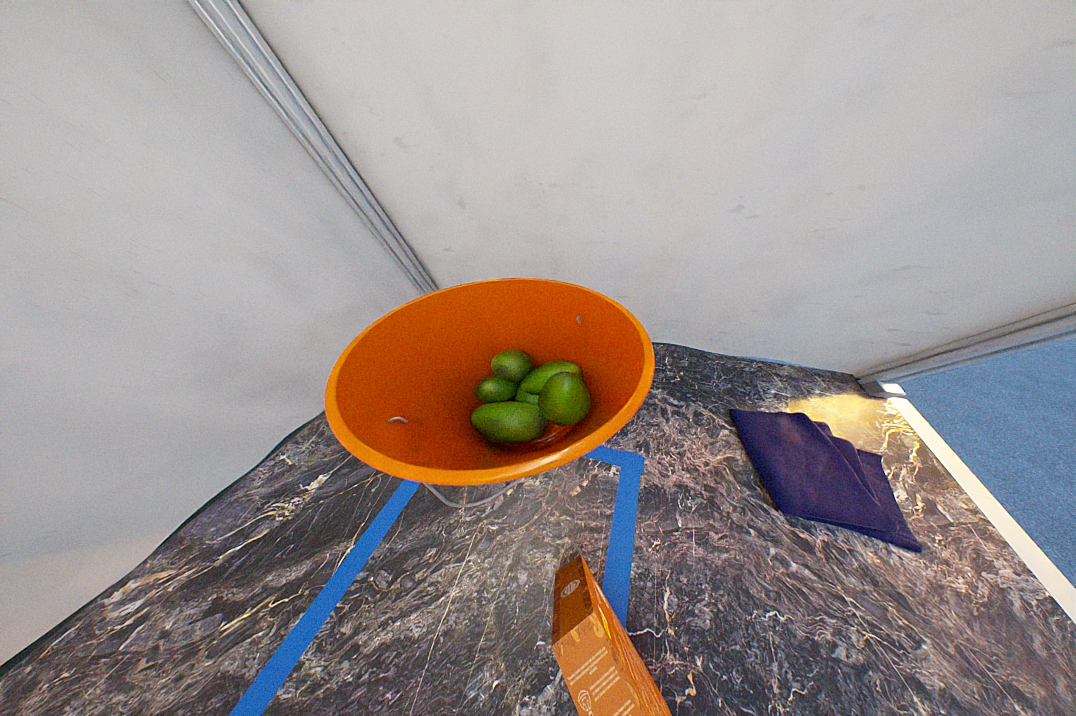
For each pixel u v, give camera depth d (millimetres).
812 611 221
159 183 218
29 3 157
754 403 388
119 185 203
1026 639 203
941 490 286
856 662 199
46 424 206
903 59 156
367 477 331
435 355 281
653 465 324
